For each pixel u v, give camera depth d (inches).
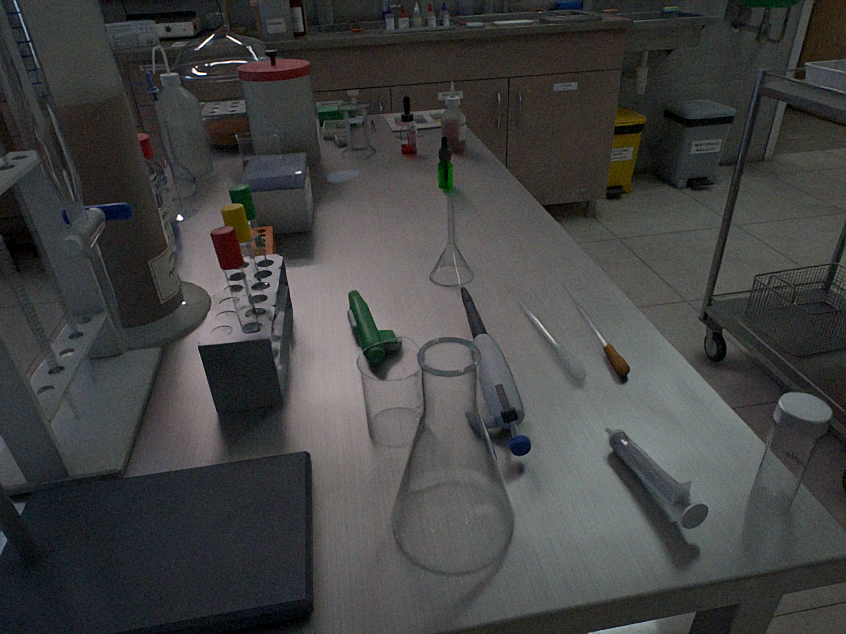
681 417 19.43
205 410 20.69
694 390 20.56
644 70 121.02
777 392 71.59
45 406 17.44
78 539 15.49
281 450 18.87
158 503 16.41
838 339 67.68
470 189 38.41
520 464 17.96
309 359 23.04
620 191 126.11
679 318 86.30
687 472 17.43
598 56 102.12
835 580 15.35
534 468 17.80
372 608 14.22
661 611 14.68
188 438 19.51
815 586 15.33
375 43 93.50
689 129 123.51
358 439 19.16
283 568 14.52
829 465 61.52
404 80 98.78
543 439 18.82
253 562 14.69
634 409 19.85
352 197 38.01
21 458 17.03
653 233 111.42
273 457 17.74
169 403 21.09
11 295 100.51
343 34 95.42
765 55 131.40
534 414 19.84
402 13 94.55
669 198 126.00
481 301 26.27
